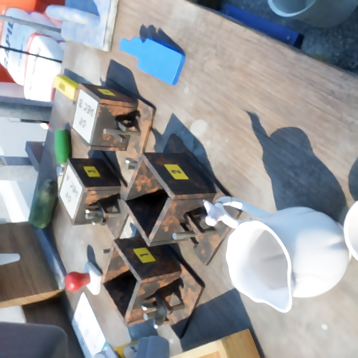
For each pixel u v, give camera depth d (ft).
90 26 2.407
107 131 1.900
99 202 2.146
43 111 3.895
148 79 2.014
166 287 1.749
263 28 4.785
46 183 2.891
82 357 2.635
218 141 1.605
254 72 1.452
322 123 1.232
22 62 6.116
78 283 2.364
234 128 1.534
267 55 1.404
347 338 1.170
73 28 2.612
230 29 1.549
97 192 2.119
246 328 1.488
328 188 1.217
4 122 6.284
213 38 1.627
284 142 1.347
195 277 1.704
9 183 5.048
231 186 1.548
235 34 1.528
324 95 1.226
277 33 4.619
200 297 1.698
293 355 1.321
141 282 1.623
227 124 1.564
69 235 2.842
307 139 1.275
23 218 4.576
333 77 1.202
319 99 1.240
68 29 2.680
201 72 1.687
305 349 1.284
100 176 2.189
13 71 6.327
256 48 1.444
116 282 1.929
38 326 0.234
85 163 2.244
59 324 2.795
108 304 2.370
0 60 6.890
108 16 2.261
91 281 2.439
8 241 3.139
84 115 2.045
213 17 1.626
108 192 2.165
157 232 1.535
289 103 1.330
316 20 3.956
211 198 1.579
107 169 2.280
